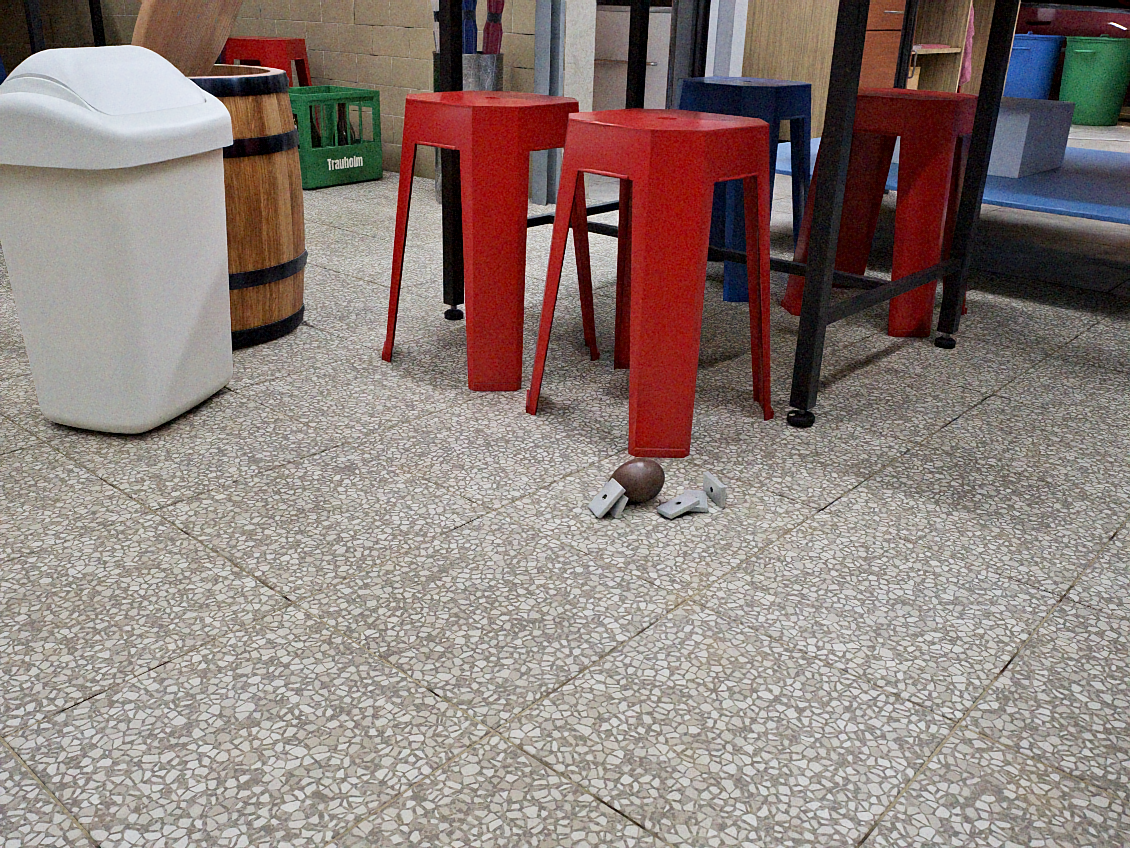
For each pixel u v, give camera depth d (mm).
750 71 4410
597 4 3904
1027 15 8655
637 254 1430
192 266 1525
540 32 3133
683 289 1435
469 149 1629
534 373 1620
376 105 3578
